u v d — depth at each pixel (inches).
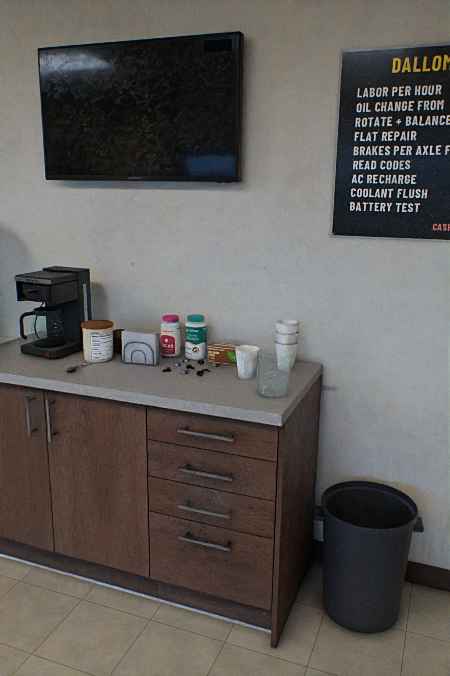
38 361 93.20
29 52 100.28
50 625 86.65
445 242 83.53
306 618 88.81
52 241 107.42
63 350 95.42
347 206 86.92
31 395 88.49
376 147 83.62
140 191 98.78
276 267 93.31
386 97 81.67
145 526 86.40
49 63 95.63
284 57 85.61
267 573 80.61
